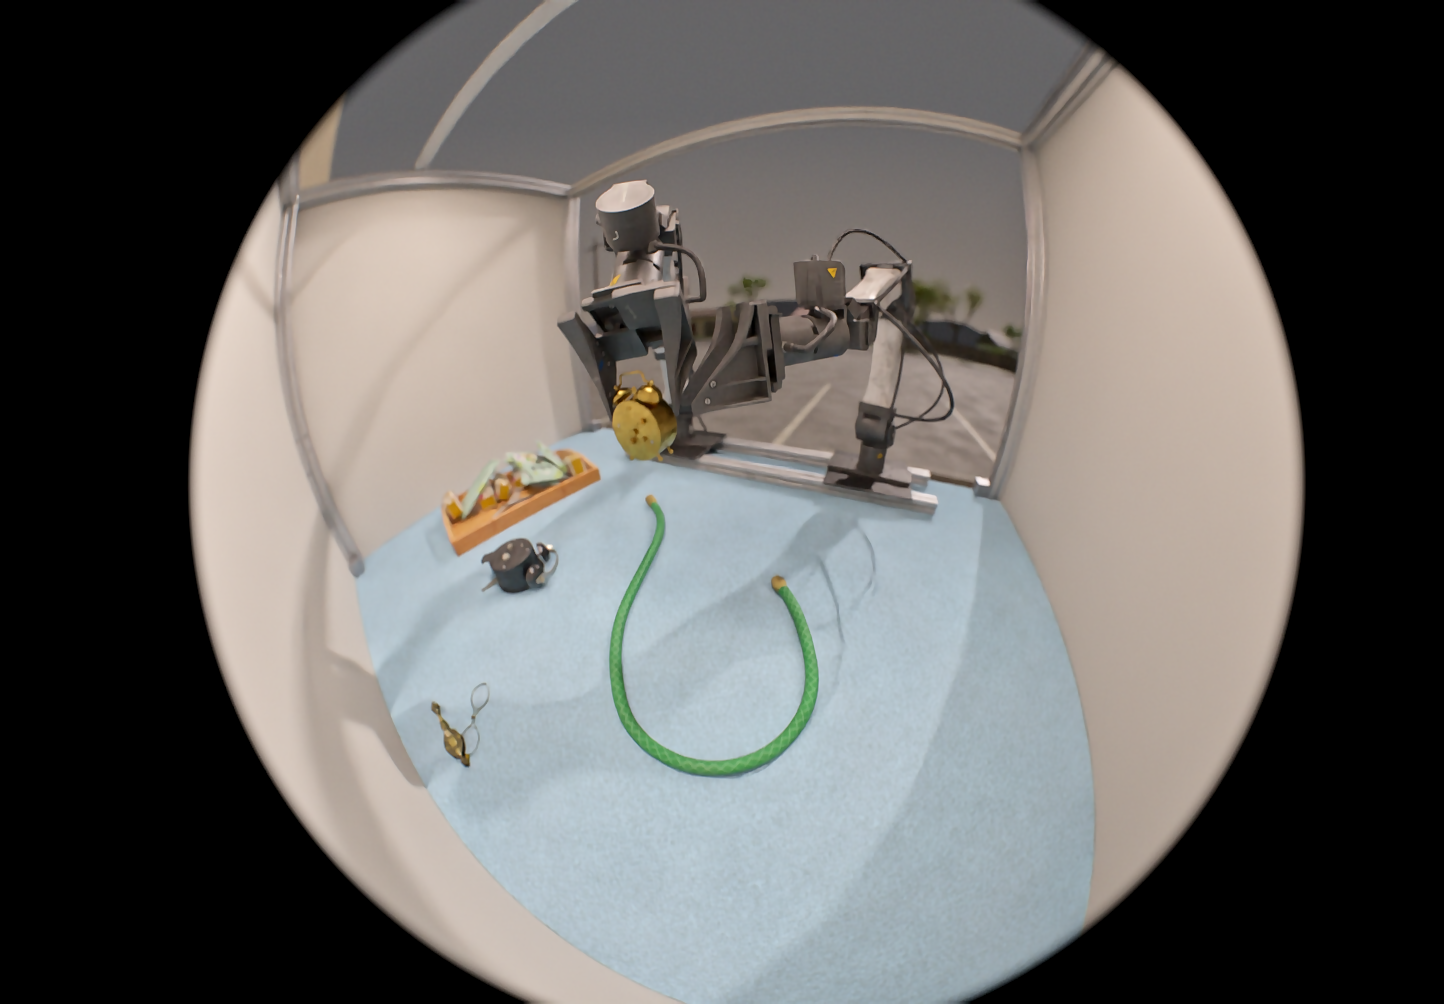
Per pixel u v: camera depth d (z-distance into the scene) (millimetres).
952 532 535
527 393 835
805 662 318
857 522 578
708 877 117
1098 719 133
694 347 311
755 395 316
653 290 223
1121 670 134
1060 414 385
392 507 455
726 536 546
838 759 220
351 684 103
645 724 254
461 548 450
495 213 489
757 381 309
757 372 305
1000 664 277
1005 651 291
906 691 277
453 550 459
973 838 106
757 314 262
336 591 185
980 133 252
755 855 138
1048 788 112
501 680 262
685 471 774
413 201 243
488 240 516
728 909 88
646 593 423
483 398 688
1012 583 396
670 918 74
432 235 351
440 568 408
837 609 398
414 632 273
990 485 631
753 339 276
